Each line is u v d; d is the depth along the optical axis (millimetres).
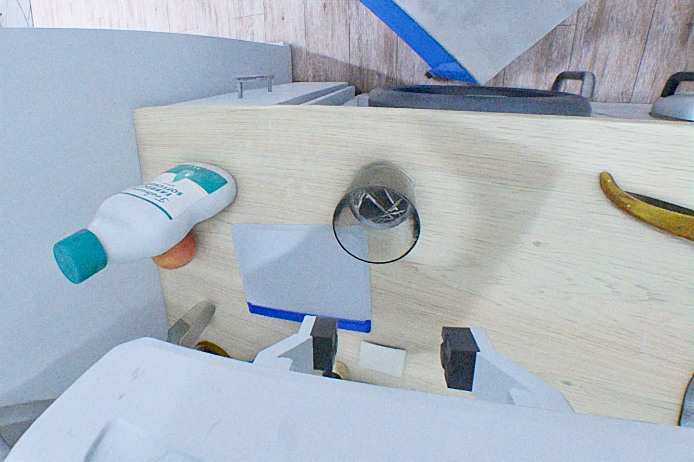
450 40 368
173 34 612
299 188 407
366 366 417
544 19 296
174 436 68
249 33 1281
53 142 427
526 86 775
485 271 293
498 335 299
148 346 109
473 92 677
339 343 442
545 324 266
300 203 413
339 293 410
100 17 1766
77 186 471
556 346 263
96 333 528
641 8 559
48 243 436
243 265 506
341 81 1129
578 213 227
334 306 421
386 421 61
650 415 218
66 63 426
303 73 1207
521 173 250
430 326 348
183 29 1464
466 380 85
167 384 87
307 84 1006
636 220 200
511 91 596
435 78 930
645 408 220
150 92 582
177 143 507
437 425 56
